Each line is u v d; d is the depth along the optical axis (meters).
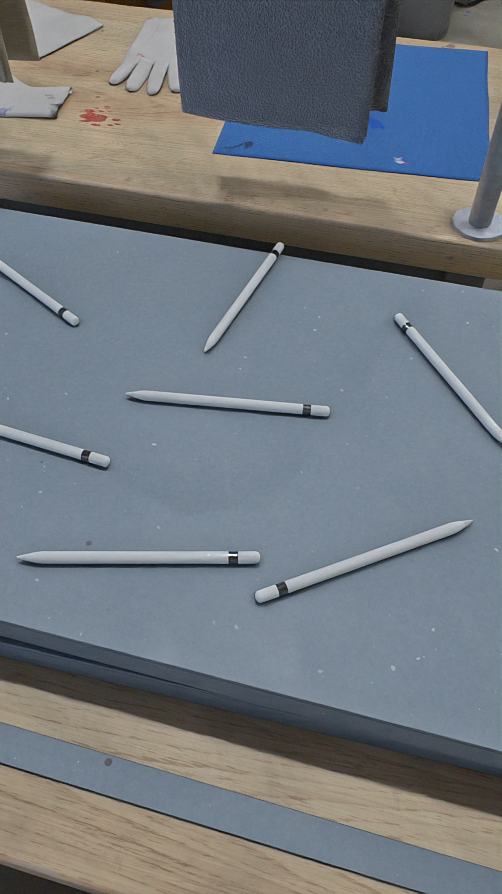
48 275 0.711
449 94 0.959
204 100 0.701
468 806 0.472
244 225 0.811
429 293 0.698
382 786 0.480
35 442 0.569
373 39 0.621
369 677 0.461
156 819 0.466
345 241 0.793
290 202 0.800
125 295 0.693
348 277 0.713
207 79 0.684
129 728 0.502
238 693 0.473
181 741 0.497
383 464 0.568
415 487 0.554
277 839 0.457
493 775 0.484
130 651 0.470
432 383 0.623
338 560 0.514
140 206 0.827
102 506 0.541
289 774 0.484
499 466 0.567
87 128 0.898
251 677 0.460
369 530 0.529
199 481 0.556
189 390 0.616
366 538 0.525
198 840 0.459
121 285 0.702
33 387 0.616
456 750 0.451
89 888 0.445
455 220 0.773
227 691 0.476
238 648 0.472
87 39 1.059
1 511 0.537
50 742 0.493
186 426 0.591
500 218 0.776
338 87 0.659
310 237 0.801
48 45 1.028
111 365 0.634
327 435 0.586
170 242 0.746
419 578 0.505
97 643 0.473
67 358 0.639
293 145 0.874
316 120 0.688
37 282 0.704
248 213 0.797
